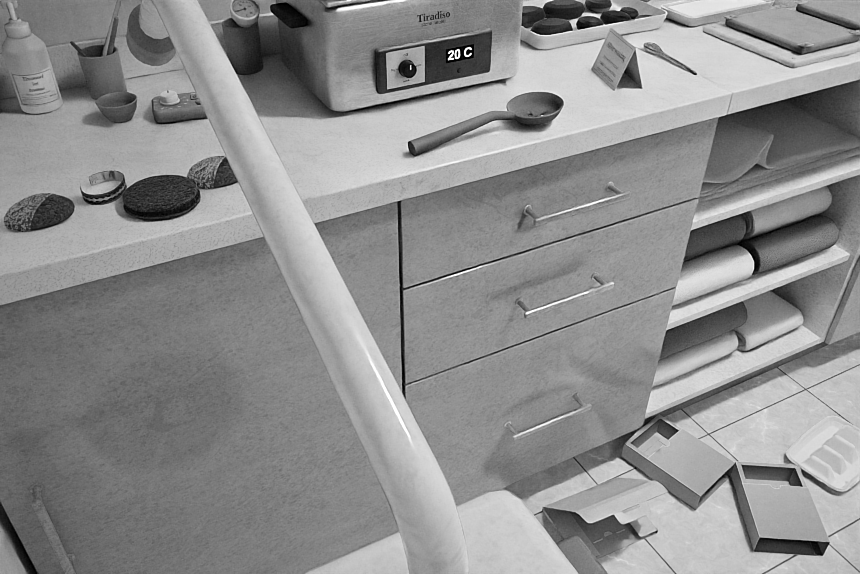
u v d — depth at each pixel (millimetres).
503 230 1196
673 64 1355
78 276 893
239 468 1203
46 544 1102
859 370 2045
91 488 1085
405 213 1086
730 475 1757
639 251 1387
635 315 1491
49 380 961
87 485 1079
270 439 1200
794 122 1766
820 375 2030
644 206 1325
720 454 1749
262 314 1061
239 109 405
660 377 1777
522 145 1105
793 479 1725
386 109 1202
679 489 1698
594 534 1636
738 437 1856
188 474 1158
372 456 310
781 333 1944
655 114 1198
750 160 1556
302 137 1123
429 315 1221
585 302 1394
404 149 1092
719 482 1747
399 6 1118
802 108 1828
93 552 1153
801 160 1622
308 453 1259
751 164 1561
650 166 1277
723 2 1574
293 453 1242
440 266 1174
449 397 1357
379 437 309
